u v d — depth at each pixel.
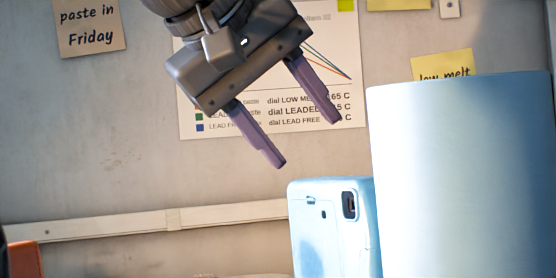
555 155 0.668
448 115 0.639
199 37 0.851
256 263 1.222
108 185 1.210
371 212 0.775
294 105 1.222
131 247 1.212
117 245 1.211
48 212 1.205
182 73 0.852
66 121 1.206
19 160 1.203
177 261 1.216
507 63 1.241
